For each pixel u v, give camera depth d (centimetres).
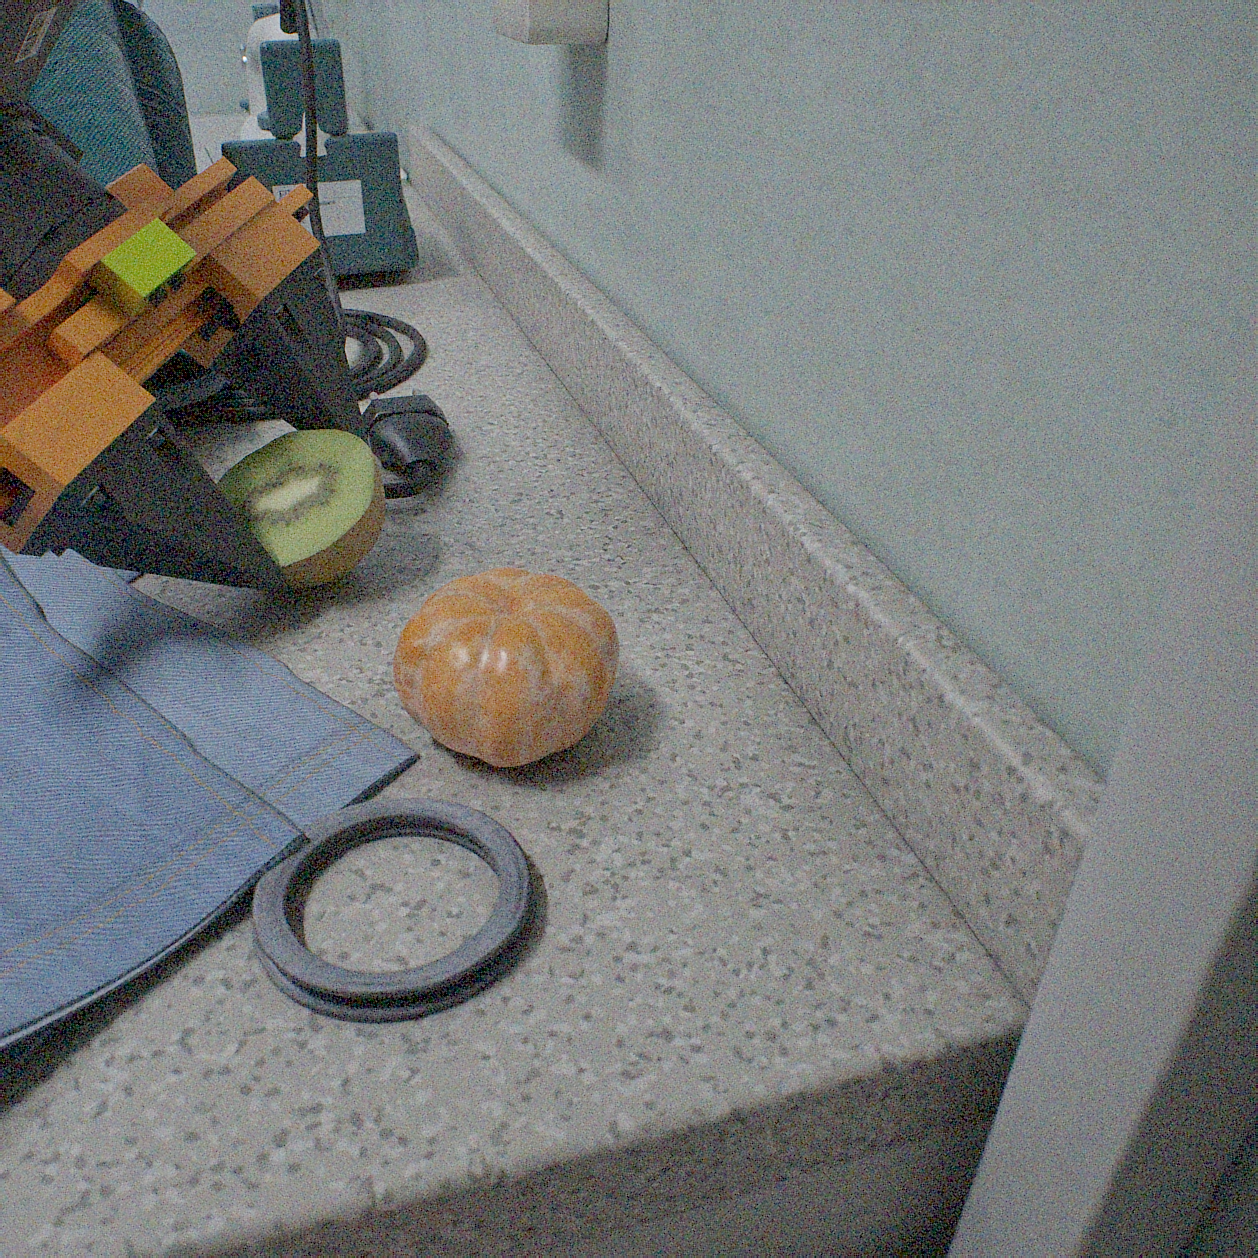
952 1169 25.8
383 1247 20.2
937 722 25.0
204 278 34.9
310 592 37.3
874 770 28.4
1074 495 22.1
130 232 31.1
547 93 55.5
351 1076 21.7
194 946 24.4
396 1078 21.7
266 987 23.5
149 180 36.9
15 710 30.6
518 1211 20.9
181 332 34.4
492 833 26.6
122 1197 19.4
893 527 29.2
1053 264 21.6
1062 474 22.3
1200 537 14.6
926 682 25.2
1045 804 21.6
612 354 45.1
